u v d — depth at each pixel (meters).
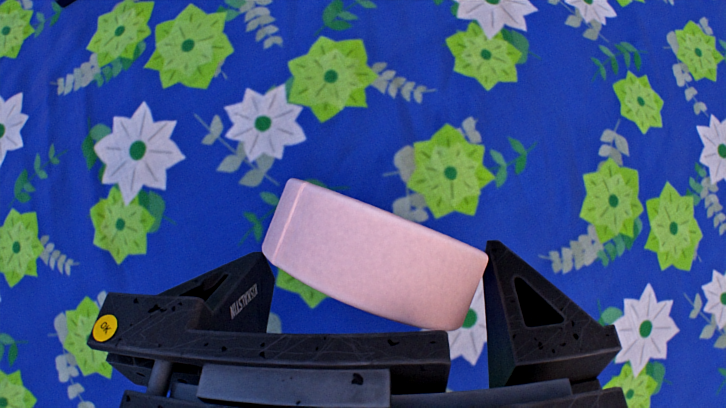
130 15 0.257
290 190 0.113
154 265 0.239
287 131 0.250
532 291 0.109
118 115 0.248
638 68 0.264
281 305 0.239
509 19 0.264
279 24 0.258
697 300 0.247
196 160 0.247
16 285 0.233
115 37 0.254
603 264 0.247
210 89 0.252
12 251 0.235
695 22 0.273
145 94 0.250
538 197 0.251
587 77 0.261
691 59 0.268
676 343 0.243
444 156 0.251
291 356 0.075
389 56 0.257
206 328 0.088
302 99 0.253
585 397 0.060
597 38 0.265
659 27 0.270
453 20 0.262
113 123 0.248
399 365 0.072
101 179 0.243
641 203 0.253
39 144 0.244
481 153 0.252
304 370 0.075
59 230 0.238
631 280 0.247
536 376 0.097
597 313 0.244
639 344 0.242
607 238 0.249
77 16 0.256
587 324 0.096
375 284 0.095
